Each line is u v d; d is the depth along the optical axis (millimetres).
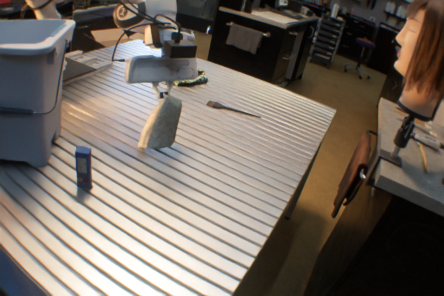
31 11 1760
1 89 614
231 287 602
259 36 2495
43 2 977
